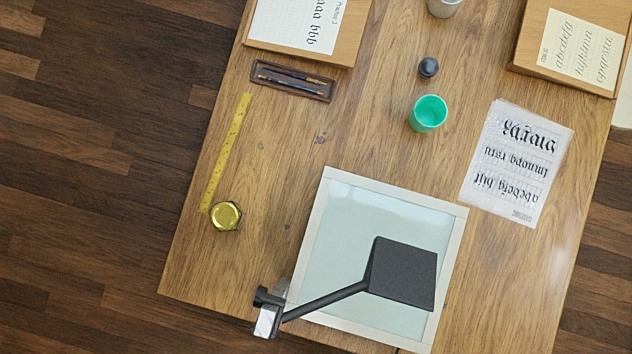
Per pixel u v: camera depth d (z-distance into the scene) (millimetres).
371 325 1143
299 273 1146
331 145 1295
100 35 2086
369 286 762
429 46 1312
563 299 1273
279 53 1309
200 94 2072
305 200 1286
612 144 2066
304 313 818
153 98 2070
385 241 828
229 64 1307
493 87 1306
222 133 1296
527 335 1267
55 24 2089
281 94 1303
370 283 766
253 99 1302
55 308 2017
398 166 1292
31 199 2043
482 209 1287
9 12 2090
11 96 2070
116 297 2020
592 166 1294
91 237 2034
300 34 1260
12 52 2080
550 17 1248
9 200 2043
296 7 1271
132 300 2020
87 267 2027
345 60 1231
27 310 2016
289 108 1301
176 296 1270
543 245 1281
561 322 2021
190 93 2072
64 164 2052
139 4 2095
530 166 1291
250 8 1317
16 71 2075
